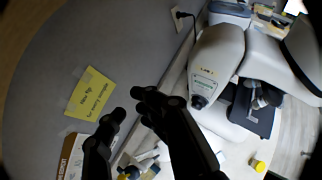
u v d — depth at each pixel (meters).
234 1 0.352
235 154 0.202
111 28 0.135
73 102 0.122
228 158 0.209
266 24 0.424
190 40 0.428
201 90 0.197
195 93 0.235
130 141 0.296
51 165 0.076
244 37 0.066
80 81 0.125
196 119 0.300
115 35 0.149
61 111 0.105
